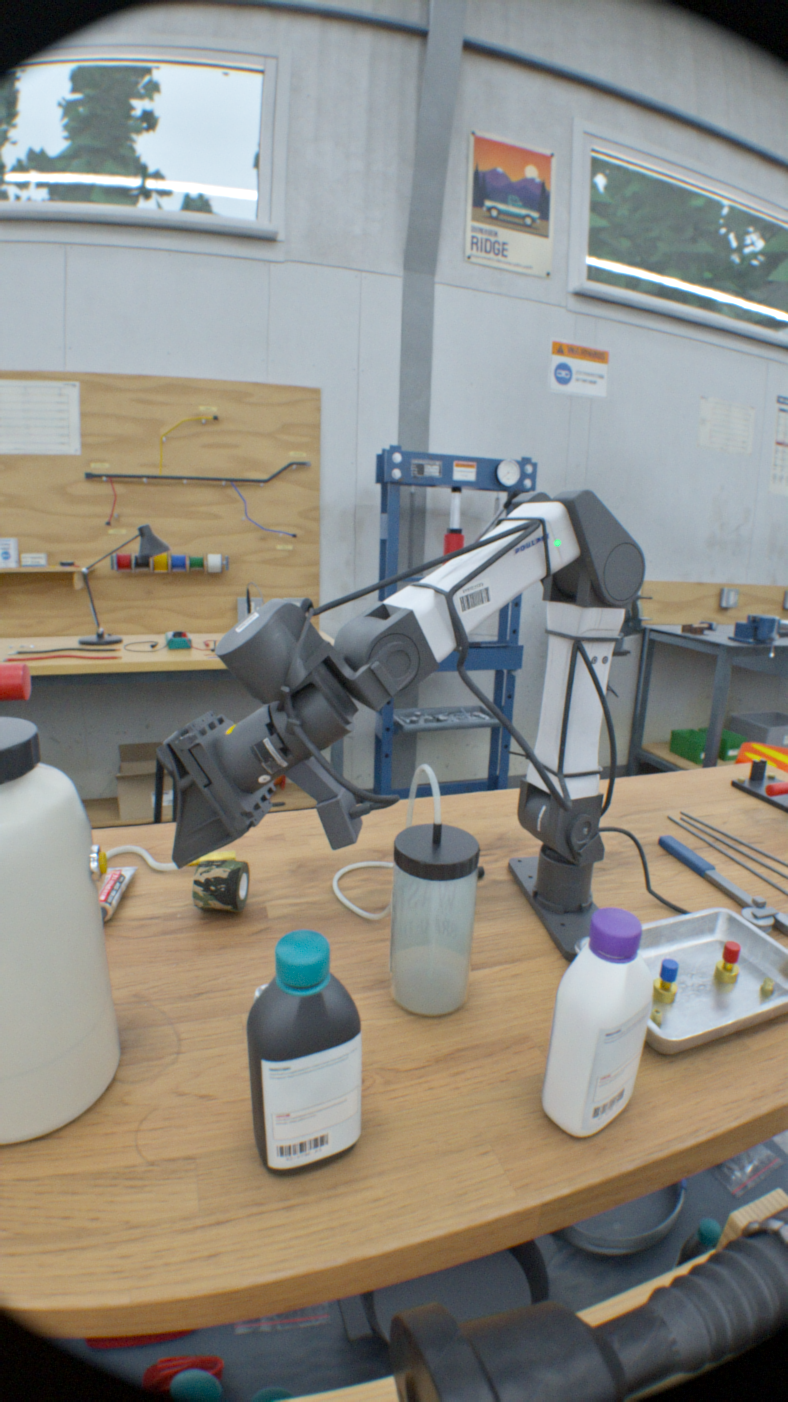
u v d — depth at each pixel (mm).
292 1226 358
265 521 2725
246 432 2616
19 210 2085
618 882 784
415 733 3202
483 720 2834
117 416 2444
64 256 2251
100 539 2532
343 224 2549
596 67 2693
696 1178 1093
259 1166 398
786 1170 1090
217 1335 804
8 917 360
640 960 418
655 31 2721
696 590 3551
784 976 587
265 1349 791
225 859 774
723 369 3299
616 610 619
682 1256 852
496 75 2572
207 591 2715
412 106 2504
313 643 491
